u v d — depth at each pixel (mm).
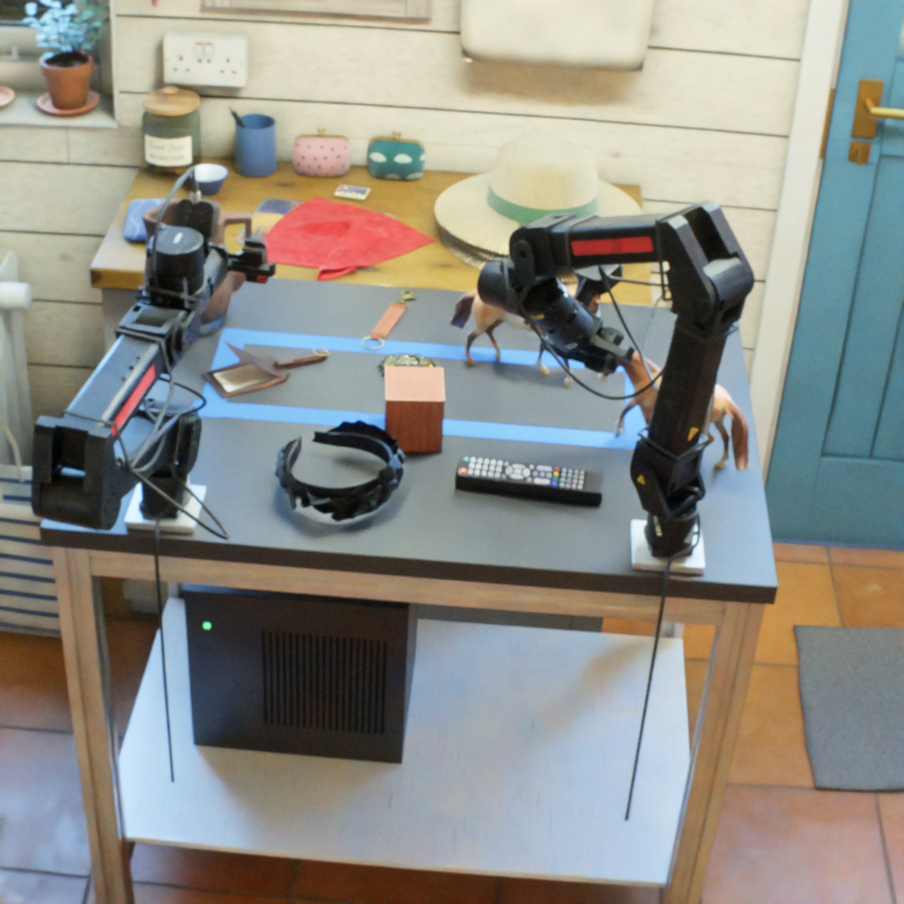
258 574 2120
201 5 2951
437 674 2809
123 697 3063
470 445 2273
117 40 2996
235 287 2485
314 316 2537
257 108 3060
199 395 1974
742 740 3047
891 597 3410
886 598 3407
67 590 2146
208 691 2571
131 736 2649
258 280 2122
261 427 2285
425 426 2232
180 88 3045
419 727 2702
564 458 2258
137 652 3167
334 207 2945
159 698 2726
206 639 2511
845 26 2910
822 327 3250
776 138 3033
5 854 2730
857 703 3133
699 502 2190
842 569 3481
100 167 3144
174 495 2059
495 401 2366
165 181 3016
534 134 3059
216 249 2079
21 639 3178
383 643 2491
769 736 3058
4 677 3088
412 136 3076
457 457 2248
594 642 2895
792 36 2920
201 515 2116
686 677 3184
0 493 3013
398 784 2595
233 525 2102
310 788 2578
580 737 2700
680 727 2728
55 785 2869
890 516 3494
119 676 3109
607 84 2995
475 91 3018
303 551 2070
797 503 3489
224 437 2261
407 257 2813
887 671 3212
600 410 2360
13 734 2966
